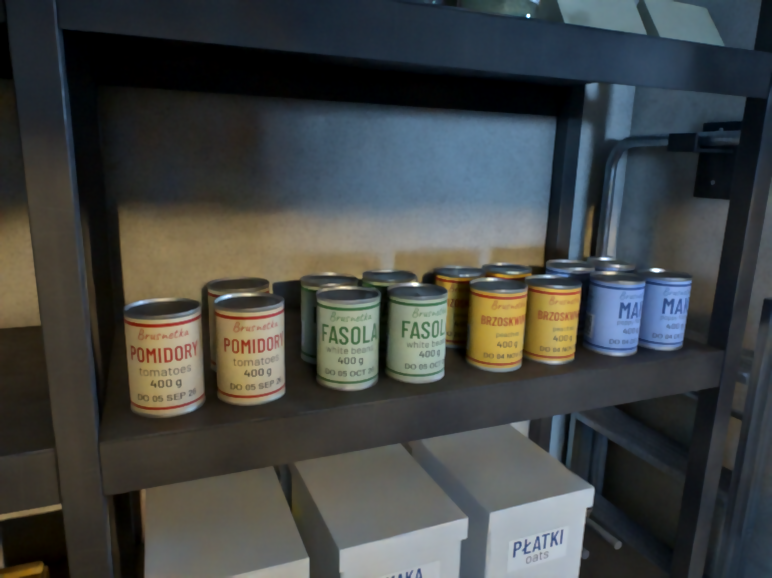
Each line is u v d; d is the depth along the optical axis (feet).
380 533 2.499
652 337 2.821
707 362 2.808
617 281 2.634
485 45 1.987
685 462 3.589
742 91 2.504
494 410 2.356
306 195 3.345
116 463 1.811
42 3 1.478
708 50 2.379
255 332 2.007
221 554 2.340
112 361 2.457
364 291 2.341
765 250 3.304
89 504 1.800
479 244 3.876
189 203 3.107
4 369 2.334
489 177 3.792
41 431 1.830
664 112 3.881
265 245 3.316
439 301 2.267
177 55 2.895
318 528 2.684
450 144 3.631
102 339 2.961
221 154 3.115
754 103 2.629
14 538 3.134
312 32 1.756
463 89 3.540
